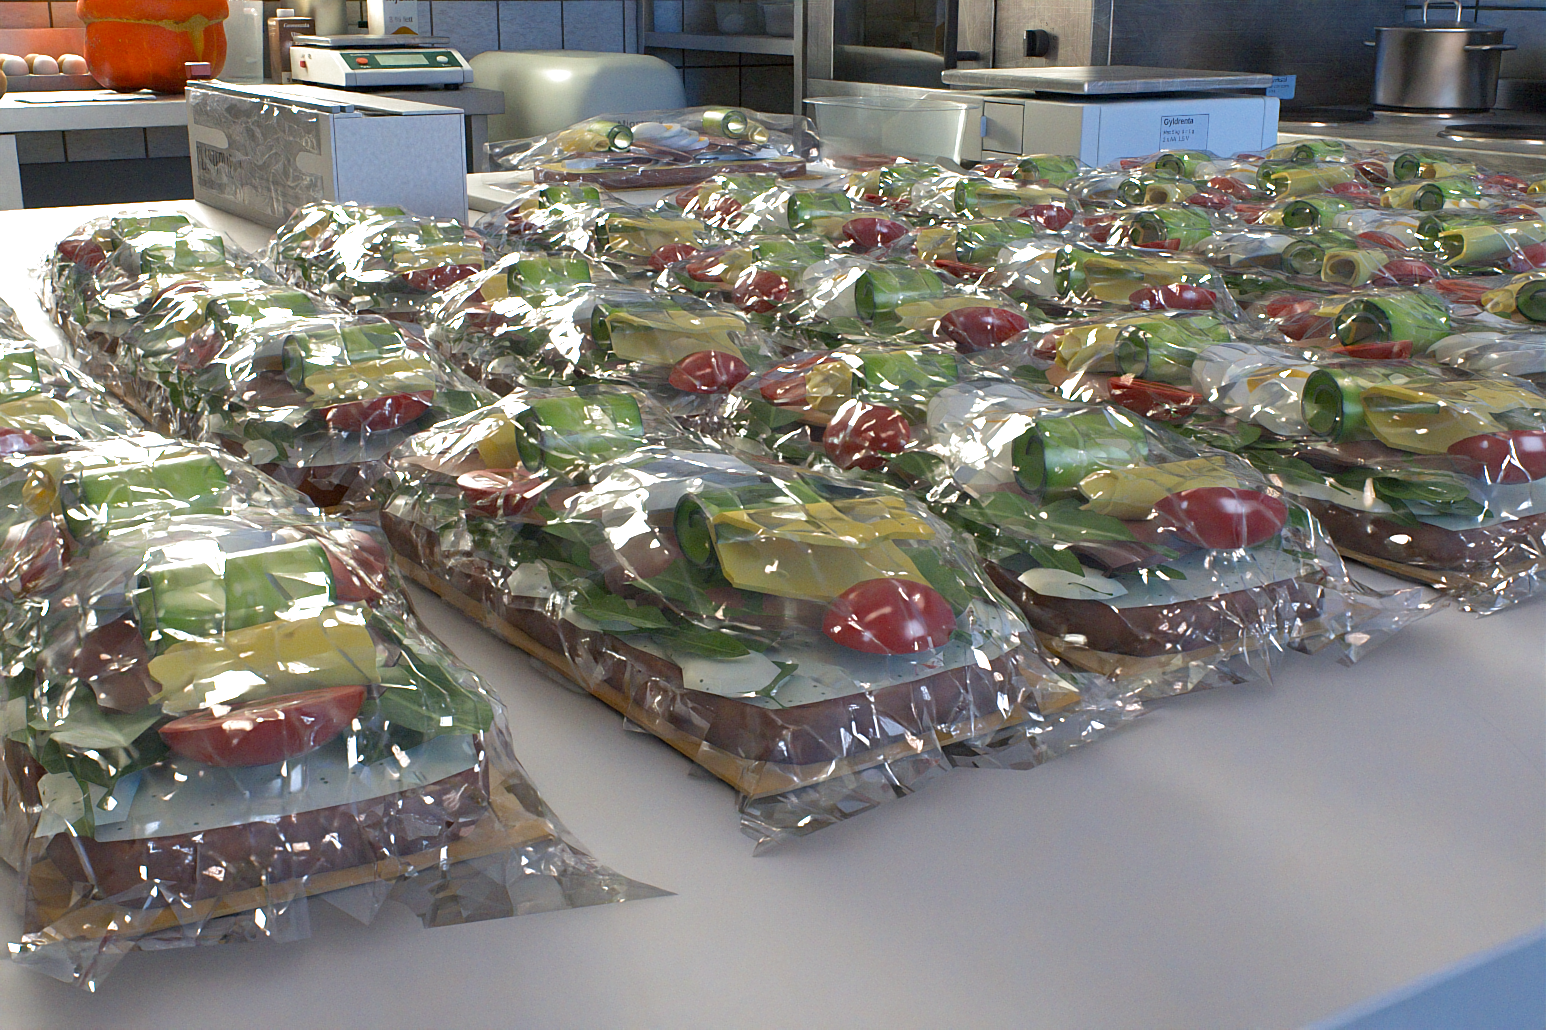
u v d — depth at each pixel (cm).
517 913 34.0
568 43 393.6
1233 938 33.2
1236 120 161.6
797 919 33.8
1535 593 52.0
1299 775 40.0
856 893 34.8
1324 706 43.9
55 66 314.5
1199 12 290.0
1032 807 38.4
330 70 315.7
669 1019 30.5
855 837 37.1
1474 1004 32.9
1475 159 228.9
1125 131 154.8
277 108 121.9
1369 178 132.8
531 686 44.9
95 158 347.1
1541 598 51.6
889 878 35.4
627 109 335.5
